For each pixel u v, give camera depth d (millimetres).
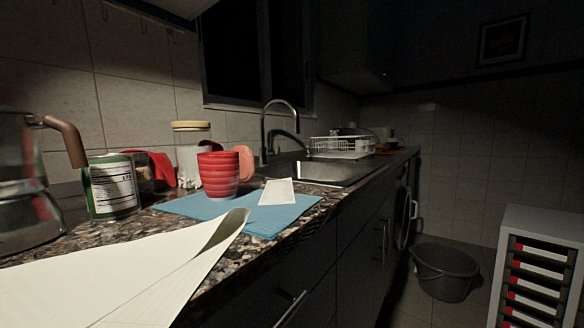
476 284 1354
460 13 1667
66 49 491
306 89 1449
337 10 1336
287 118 1211
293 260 341
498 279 850
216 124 833
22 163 251
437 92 1832
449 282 1158
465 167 1792
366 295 763
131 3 585
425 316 1133
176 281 188
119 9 535
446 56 1759
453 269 1353
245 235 274
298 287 360
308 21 1399
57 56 481
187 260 218
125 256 216
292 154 1248
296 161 1062
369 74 1435
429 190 1981
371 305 844
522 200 1611
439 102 1834
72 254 212
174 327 157
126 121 595
